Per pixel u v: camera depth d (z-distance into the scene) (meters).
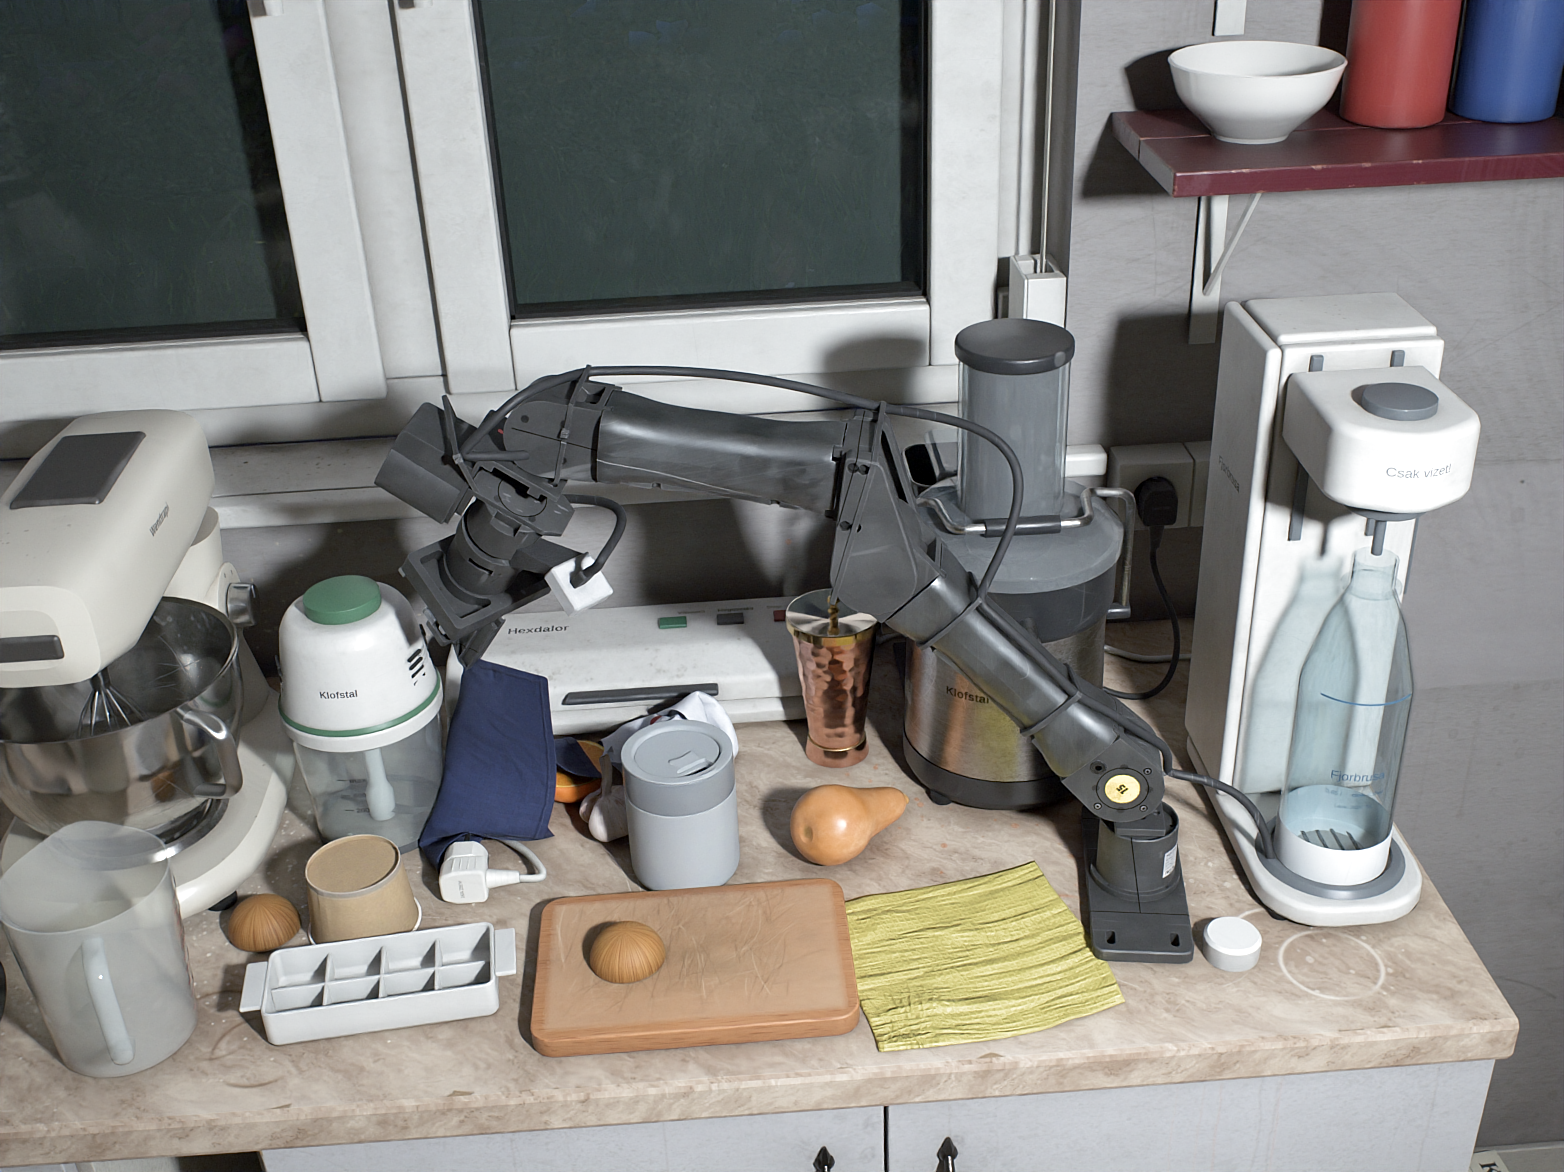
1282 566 1.286
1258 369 1.221
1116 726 1.244
